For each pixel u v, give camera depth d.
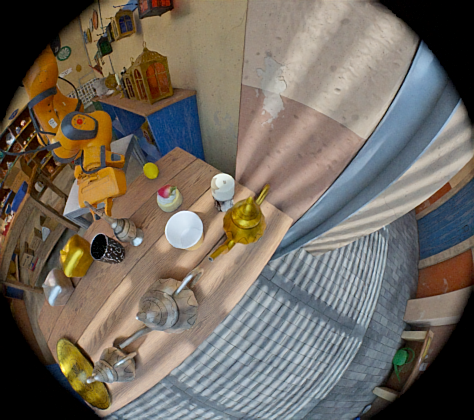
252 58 0.169
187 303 0.229
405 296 0.782
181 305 0.215
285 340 0.770
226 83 0.508
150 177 0.441
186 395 0.446
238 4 0.162
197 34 0.327
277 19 0.087
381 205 0.426
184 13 0.225
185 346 0.233
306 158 0.273
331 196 0.371
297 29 0.090
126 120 0.976
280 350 0.726
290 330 0.811
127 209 0.403
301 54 0.123
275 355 0.708
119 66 0.725
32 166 0.856
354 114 0.146
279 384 0.544
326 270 1.052
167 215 0.404
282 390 0.502
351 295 0.919
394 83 0.064
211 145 0.946
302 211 0.402
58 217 0.747
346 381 0.423
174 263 0.339
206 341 0.759
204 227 0.393
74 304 0.209
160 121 0.596
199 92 0.629
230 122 0.689
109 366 0.102
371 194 0.230
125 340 0.145
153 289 0.219
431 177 0.181
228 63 0.416
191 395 0.454
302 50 0.117
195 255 0.354
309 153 0.259
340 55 0.090
